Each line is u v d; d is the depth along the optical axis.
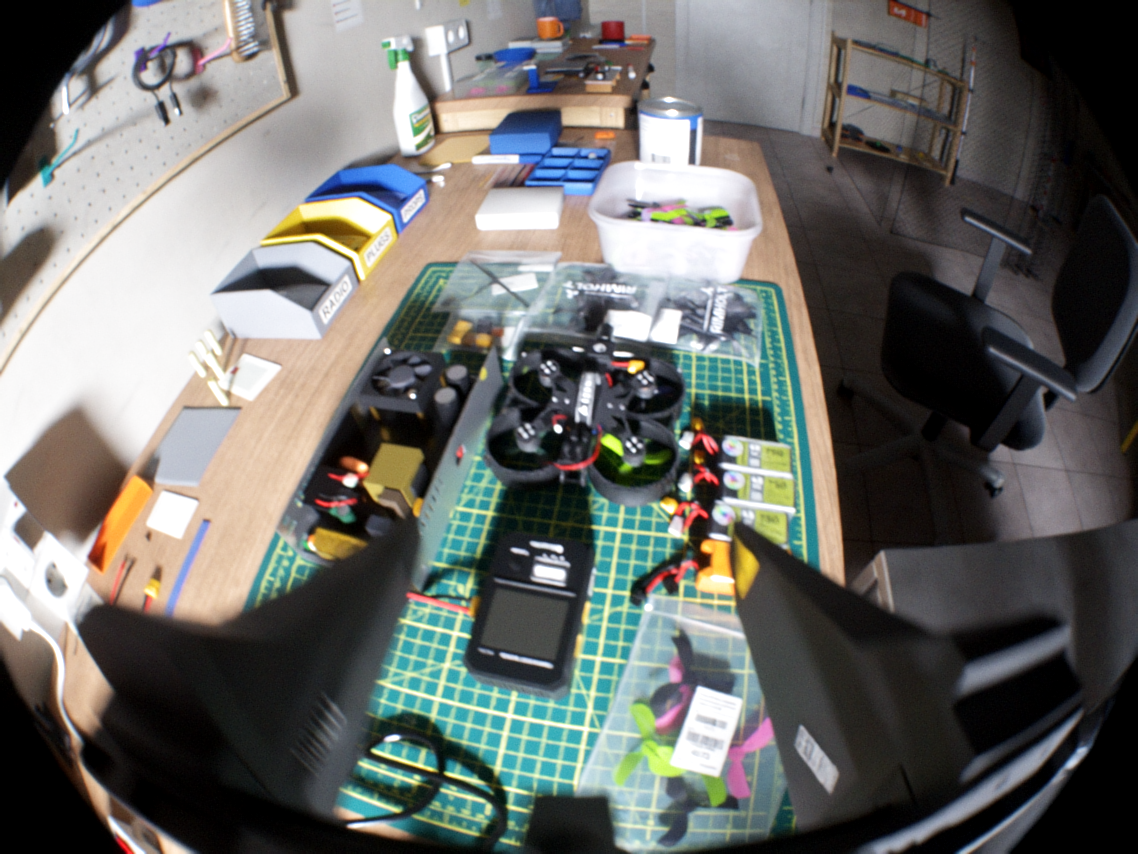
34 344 0.310
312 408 0.506
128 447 0.480
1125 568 0.258
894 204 2.307
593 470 0.406
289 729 0.066
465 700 0.318
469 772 0.285
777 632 0.093
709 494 0.412
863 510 1.197
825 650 0.076
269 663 0.064
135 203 0.405
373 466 0.400
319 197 0.697
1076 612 0.257
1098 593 0.258
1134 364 1.473
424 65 1.025
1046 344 1.570
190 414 0.516
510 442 0.458
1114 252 0.491
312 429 0.488
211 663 0.051
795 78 2.689
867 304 1.729
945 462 1.260
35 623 0.259
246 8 0.441
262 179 0.646
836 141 2.631
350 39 0.735
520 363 0.490
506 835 0.255
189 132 0.453
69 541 0.375
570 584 0.334
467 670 0.303
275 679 0.064
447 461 0.395
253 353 0.578
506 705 0.315
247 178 0.613
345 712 0.084
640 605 0.352
